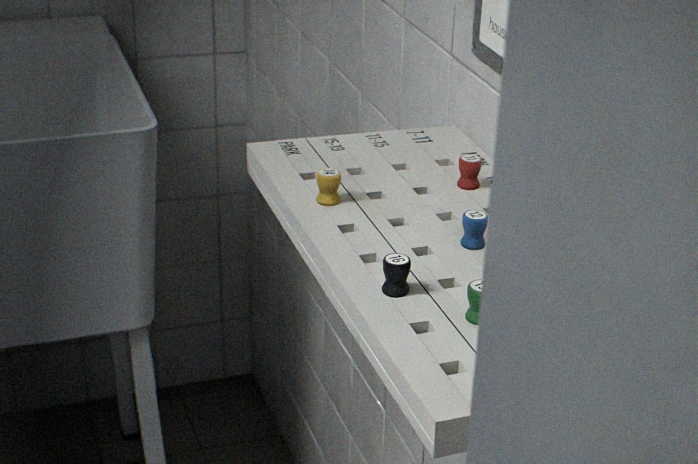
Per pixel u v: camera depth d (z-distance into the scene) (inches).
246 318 97.90
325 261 38.66
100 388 94.48
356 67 63.06
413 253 39.79
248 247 94.59
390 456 67.77
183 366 97.27
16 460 86.63
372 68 60.67
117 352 86.39
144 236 64.73
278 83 78.60
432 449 31.74
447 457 59.00
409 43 55.35
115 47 72.95
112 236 63.64
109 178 61.65
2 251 60.95
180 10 82.08
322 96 69.61
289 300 84.50
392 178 45.26
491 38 45.98
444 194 44.43
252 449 91.52
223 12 83.69
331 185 42.03
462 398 32.33
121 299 66.12
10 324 63.57
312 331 79.77
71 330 65.66
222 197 91.20
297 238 41.64
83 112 77.16
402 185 44.76
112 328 66.89
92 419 92.42
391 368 33.93
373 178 45.06
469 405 32.07
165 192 88.65
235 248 94.04
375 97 60.90
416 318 35.93
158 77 83.81
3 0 75.75
